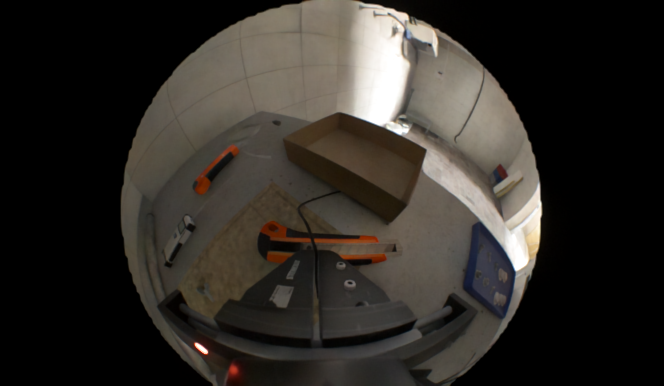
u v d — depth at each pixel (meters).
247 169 0.228
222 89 0.246
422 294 0.126
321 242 0.138
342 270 0.079
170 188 0.212
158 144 0.146
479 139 1.489
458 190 1.371
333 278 0.070
